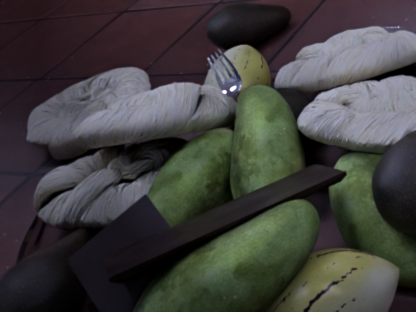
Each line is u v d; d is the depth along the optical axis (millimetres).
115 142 704
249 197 580
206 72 1008
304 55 818
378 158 628
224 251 498
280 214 518
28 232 763
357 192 598
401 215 533
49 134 868
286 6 1122
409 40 777
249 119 686
